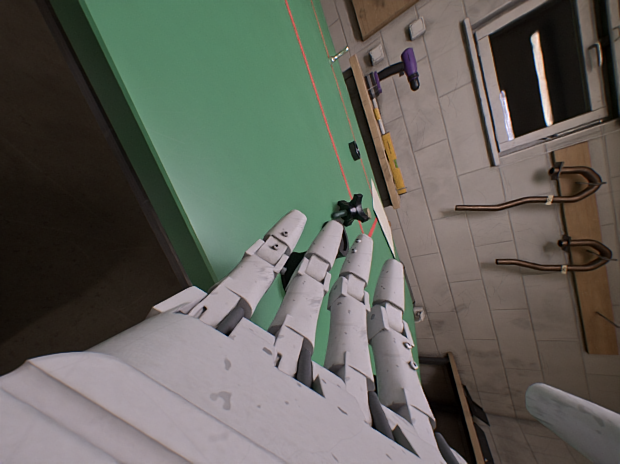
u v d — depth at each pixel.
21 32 0.614
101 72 0.093
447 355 1.635
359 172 0.567
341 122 0.519
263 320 0.128
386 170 1.043
